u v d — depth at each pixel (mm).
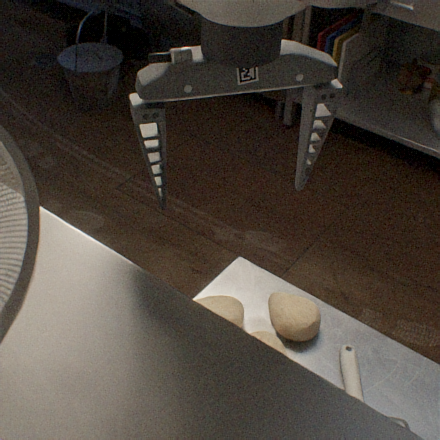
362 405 272
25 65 3526
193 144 2993
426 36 3150
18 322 300
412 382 947
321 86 461
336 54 2812
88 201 2641
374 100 2979
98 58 3096
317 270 2383
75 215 2570
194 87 424
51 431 257
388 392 932
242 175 2821
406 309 2250
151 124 457
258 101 3322
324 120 487
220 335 298
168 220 2569
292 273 2365
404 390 935
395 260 2440
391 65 3261
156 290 319
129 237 2482
